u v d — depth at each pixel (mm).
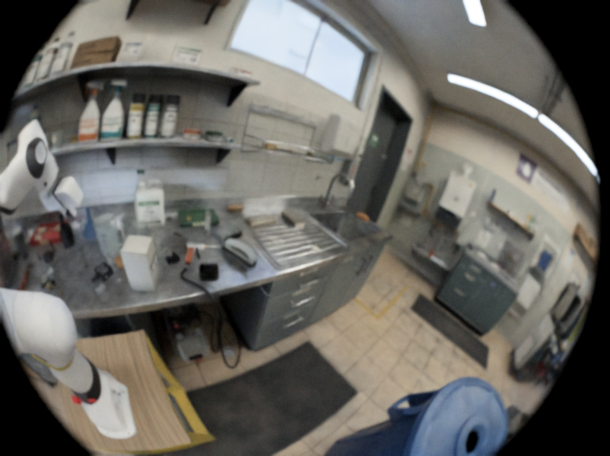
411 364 1235
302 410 837
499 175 1626
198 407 680
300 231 1180
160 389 291
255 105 941
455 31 557
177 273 606
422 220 2735
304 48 992
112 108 431
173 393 619
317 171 1509
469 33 459
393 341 1493
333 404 898
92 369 156
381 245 1526
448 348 1384
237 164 1082
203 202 1045
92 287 374
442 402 300
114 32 251
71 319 122
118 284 447
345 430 703
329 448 564
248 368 1059
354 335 1522
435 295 2310
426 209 2666
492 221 1783
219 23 559
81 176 499
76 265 392
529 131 855
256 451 508
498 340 1354
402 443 232
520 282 1310
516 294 1110
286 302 983
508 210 1511
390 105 1887
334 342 1423
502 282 1322
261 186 1264
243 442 550
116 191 693
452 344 1433
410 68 1557
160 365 494
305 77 1123
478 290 1603
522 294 1192
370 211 2818
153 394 267
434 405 302
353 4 790
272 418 752
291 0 685
